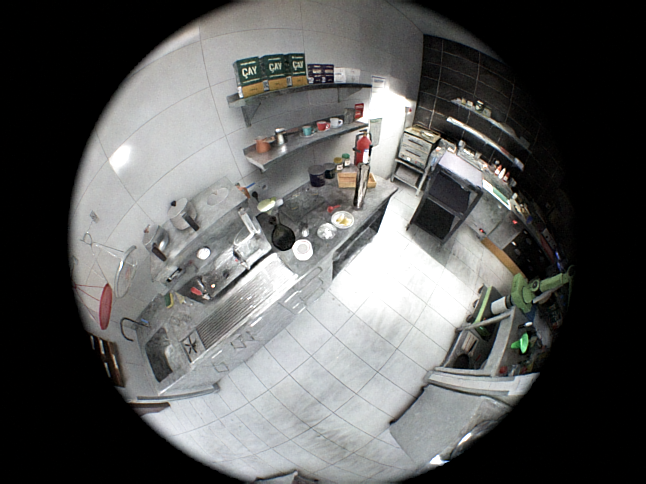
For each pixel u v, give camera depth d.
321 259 0.913
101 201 0.218
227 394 0.978
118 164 0.244
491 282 1.469
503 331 0.561
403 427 0.574
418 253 1.860
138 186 0.399
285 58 0.433
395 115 1.634
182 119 0.411
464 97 1.107
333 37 0.494
